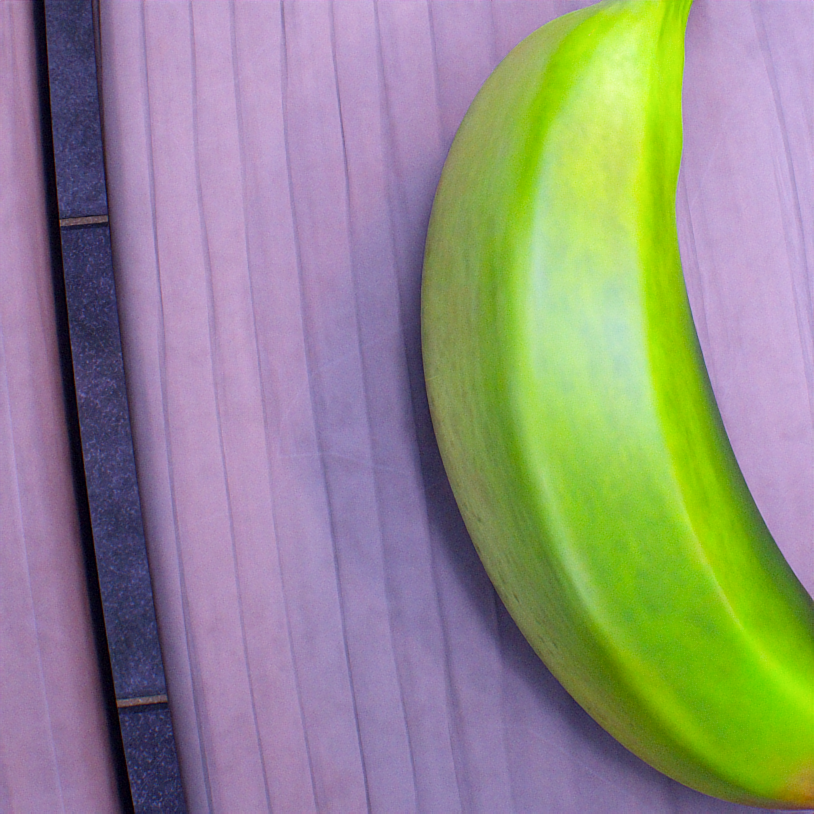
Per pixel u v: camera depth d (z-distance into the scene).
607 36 0.145
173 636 0.138
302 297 0.150
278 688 0.138
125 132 0.151
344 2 0.160
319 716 0.138
